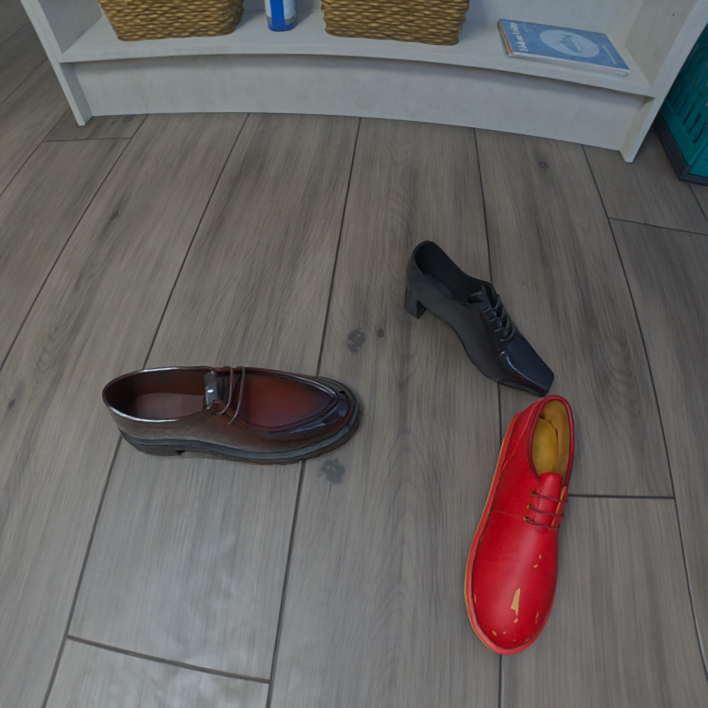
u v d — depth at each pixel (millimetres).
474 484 551
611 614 463
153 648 445
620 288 715
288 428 525
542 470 542
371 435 584
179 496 539
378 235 764
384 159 873
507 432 570
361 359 641
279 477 555
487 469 560
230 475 555
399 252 745
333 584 490
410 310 674
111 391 519
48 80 1102
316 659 447
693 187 872
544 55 762
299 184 832
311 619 470
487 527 497
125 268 727
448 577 494
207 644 451
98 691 418
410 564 502
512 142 918
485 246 755
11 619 450
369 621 469
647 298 705
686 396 611
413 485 551
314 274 719
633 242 773
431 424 592
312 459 567
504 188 836
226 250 746
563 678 430
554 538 452
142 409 554
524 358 597
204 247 749
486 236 767
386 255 741
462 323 599
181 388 566
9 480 538
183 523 522
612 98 829
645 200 838
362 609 476
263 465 562
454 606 476
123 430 519
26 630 445
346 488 549
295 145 896
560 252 753
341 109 944
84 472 549
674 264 748
